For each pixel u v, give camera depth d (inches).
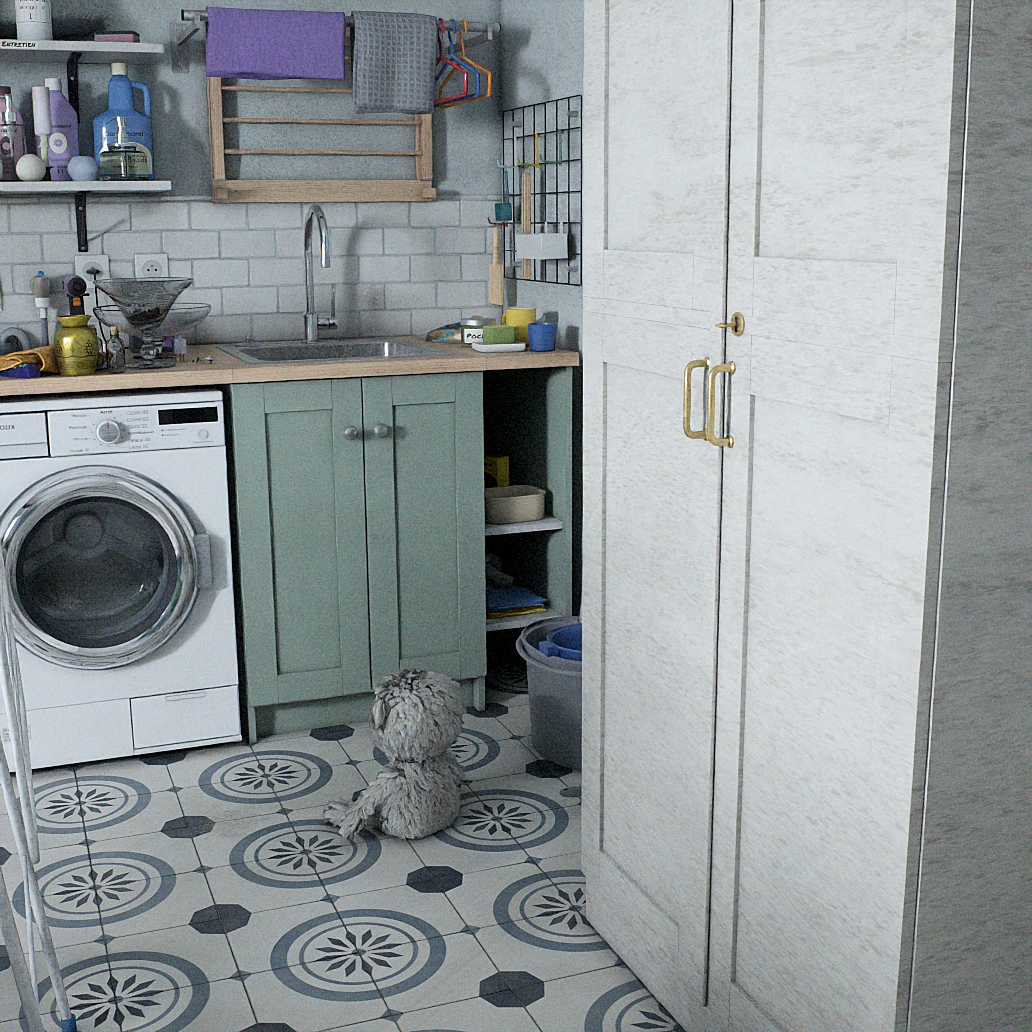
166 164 135.37
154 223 136.02
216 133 134.87
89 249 134.20
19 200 130.87
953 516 54.79
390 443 124.08
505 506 132.34
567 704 117.88
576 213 130.85
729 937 73.30
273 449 120.47
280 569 122.91
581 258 128.50
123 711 119.80
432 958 88.72
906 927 58.51
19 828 76.33
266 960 88.49
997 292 53.40
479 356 125.43
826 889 64.39
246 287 140.76
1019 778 59.11
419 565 127.87
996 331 53.76
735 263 66.81
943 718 56.75
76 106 130.96
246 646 122.84
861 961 61.51
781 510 65.40
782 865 68.05
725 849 72.92
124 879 99.54
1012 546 56.29
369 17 127.43
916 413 54.60
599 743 87.80
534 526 132.89
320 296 143.80
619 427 81.68
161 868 101.27
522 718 131.81
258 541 121.31
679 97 71.23
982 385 54.03
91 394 115.91
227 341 141.10
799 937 67.06
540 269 140.52
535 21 136.12
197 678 121.72
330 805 108.09
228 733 123.83
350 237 143.71
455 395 125.53
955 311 52.92
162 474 116.96
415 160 144.71
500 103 146.91
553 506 135.81
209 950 89.72
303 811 111.17
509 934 91.68
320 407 120.99
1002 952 60.94
